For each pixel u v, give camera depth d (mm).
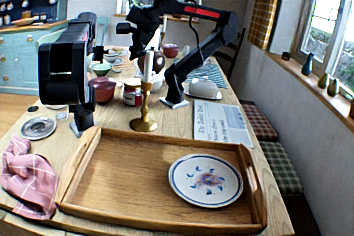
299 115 1120
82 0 2010
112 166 529
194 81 954
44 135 572
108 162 538
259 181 469
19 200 374
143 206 442
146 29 673
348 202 637
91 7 2073
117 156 563
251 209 456
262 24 1424
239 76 2259
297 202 878
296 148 1110
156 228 395
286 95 1283
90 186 460
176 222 391
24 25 1746
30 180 406
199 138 688
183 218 430
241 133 748
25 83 2083
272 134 1295
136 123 695
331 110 822
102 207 418
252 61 1915
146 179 512
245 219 443
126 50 1404
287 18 1405
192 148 641
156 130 705
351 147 692
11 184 361
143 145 620
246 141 710
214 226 392
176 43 2382
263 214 411
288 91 1261
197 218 435
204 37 2344
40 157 448
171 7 632
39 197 374
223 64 2536
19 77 2031
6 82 2049
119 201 442
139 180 505
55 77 330
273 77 1481
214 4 2119
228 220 437
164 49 1388
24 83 2082
